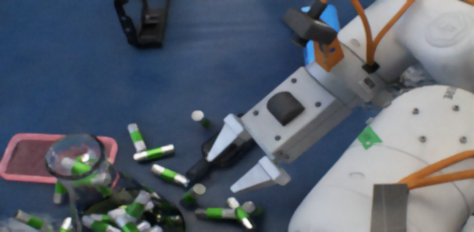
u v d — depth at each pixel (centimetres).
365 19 50.2
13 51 92.6
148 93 83.6
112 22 94.3
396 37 53.0
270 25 89.8
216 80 84.0
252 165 74.5
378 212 32.7
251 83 83.1
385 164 35.7
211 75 84.7
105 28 93.6
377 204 33.0
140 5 96.1
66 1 99.0
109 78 86.3
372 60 52.7
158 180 74.2
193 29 91.0
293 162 74.3
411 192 34.4
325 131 58.2
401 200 32.7
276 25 89.7
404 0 53.0
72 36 93.3
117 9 82.4
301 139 57.3
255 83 83.0
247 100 81.2
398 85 80.7
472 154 35.2
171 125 79.6
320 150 75.2
